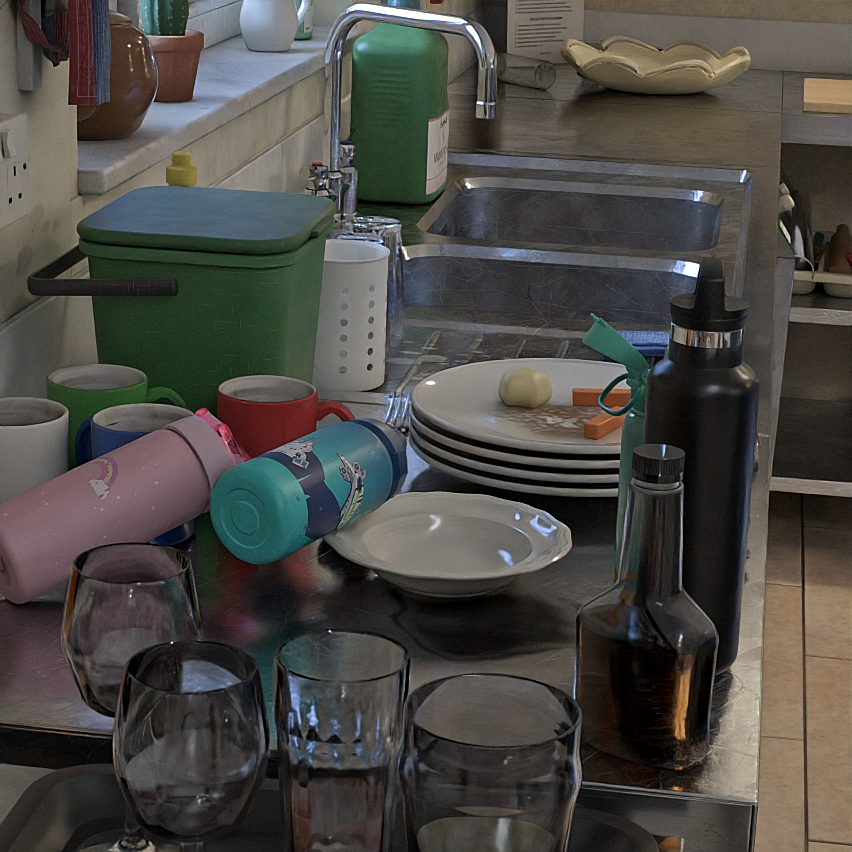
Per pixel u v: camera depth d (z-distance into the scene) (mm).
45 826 1146
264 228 1764
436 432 1747
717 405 1333
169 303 1752
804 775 3305
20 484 1586
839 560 4237
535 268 2765
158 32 2385
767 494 1775
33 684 1354
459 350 2282
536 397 1819
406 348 2282
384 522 1594
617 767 1268
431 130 3012
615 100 4008
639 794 1244
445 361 2236
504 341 2326
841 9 4484
